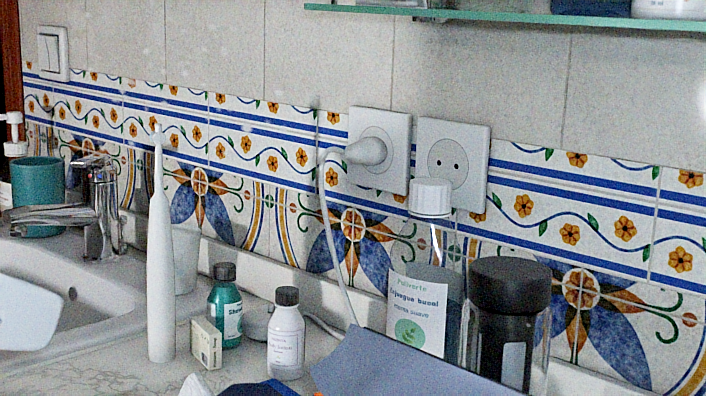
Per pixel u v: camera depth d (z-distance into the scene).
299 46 0.973
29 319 0.544
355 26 0.910
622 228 0.733
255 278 1.064
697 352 0.704
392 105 0.890
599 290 0.757
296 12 0.968
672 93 0.687
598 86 0.730
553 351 0.799
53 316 0.559
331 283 0.975
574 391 0.772
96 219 1.126
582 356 0.778
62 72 1.326
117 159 1.272
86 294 1.118
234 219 1.101
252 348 0.915
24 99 1.445
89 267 1.122
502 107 0.799
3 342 0.533
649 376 0.736
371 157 0.880
